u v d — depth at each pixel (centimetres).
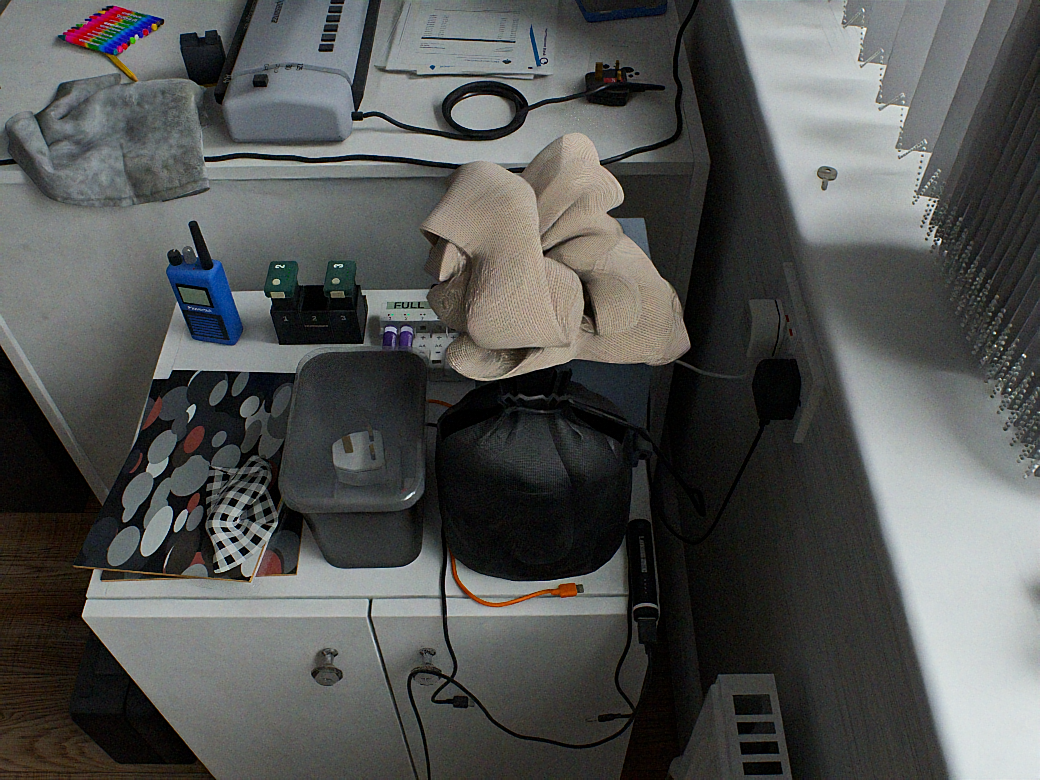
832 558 75.1
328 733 106.3
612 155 102.7
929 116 73.5
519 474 72.6
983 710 48.4
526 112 106.2
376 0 117.8
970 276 62.0
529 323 66.8
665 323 74.0
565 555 80.2
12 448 151.2
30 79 113.3
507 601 83.6
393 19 121.3
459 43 115.6
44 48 117.8
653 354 74.2
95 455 144.8
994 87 61.1
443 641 87.6
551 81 112.0
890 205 74.2
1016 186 58.0
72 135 102.5
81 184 100.3
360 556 84.1
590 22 120.6
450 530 80.4
